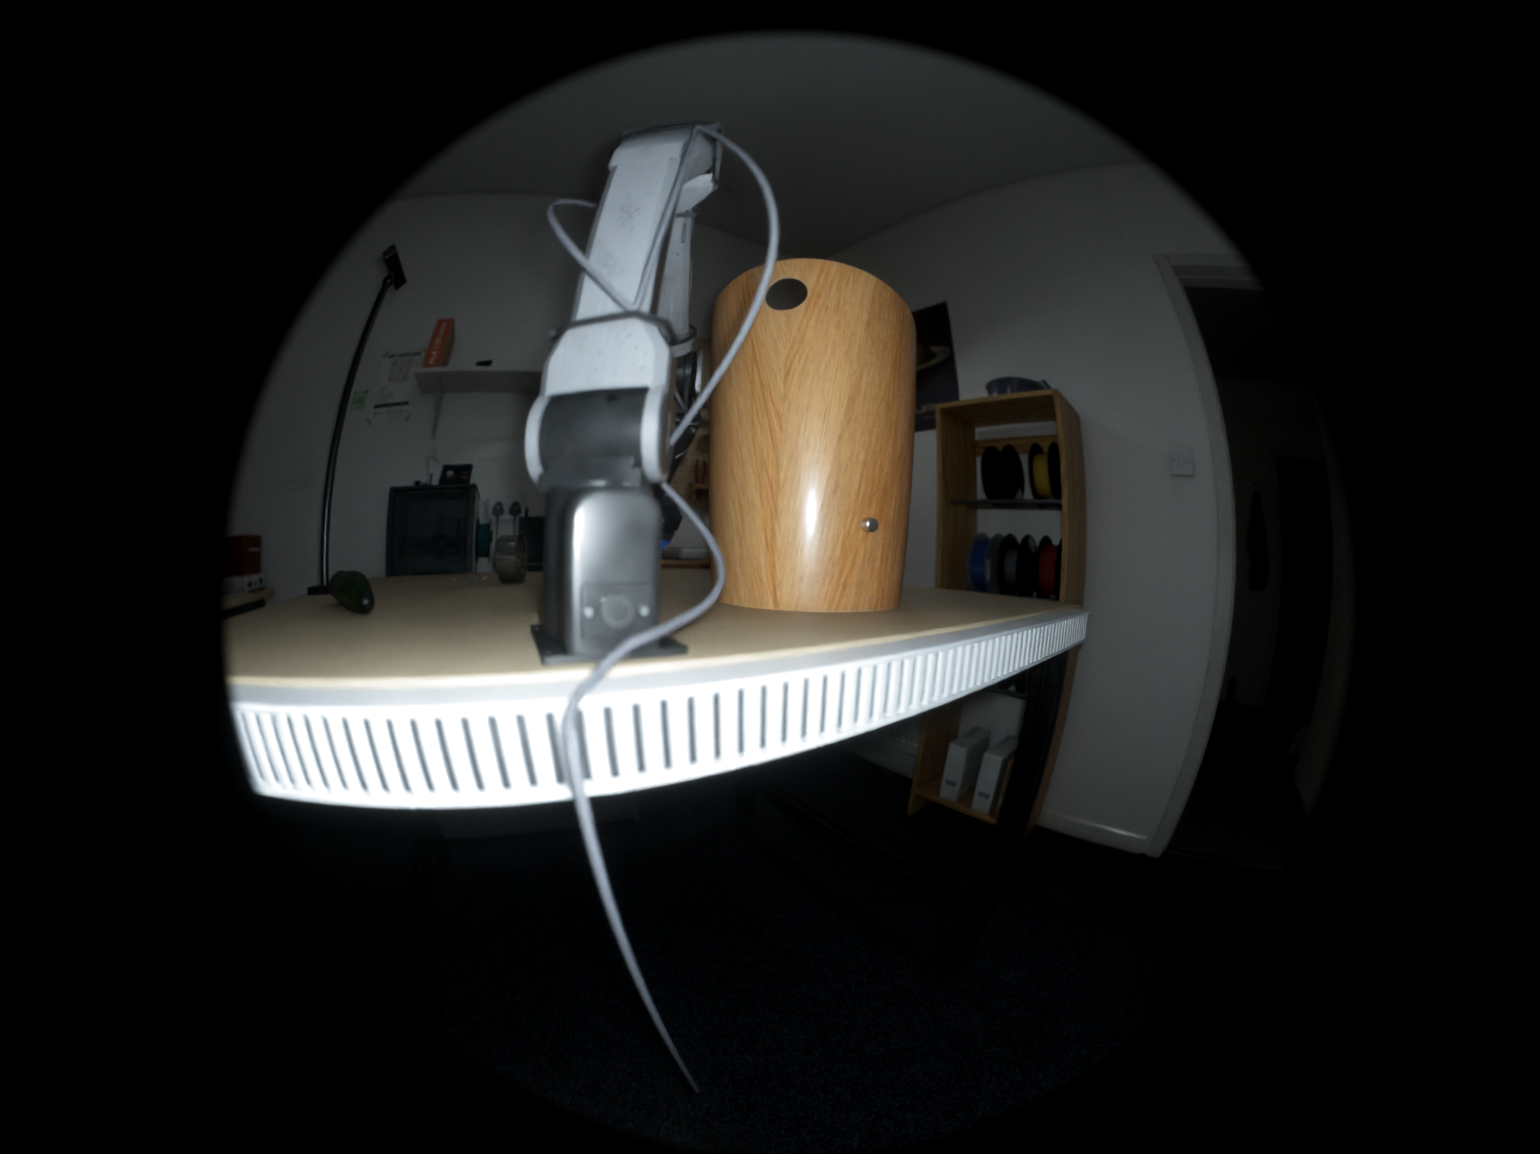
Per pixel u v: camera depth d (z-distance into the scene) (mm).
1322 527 2108
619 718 165
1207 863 633
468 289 1010
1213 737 1481
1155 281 694
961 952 644
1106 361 967
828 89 619
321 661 115
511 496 1324
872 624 353
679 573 1009
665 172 161
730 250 1725
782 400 391
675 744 181
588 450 215
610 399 212
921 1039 447
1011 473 1230
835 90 622
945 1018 496
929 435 1601
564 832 1137
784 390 389
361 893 435
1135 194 555
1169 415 827
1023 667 383
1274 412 1292
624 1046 396
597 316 191
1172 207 455
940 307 1459
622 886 942
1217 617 754
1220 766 1164
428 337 964
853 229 1639
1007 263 1158
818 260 359
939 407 1272
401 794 104
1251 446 1600
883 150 973
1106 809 1022
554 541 214
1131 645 1018
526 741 144
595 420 209
